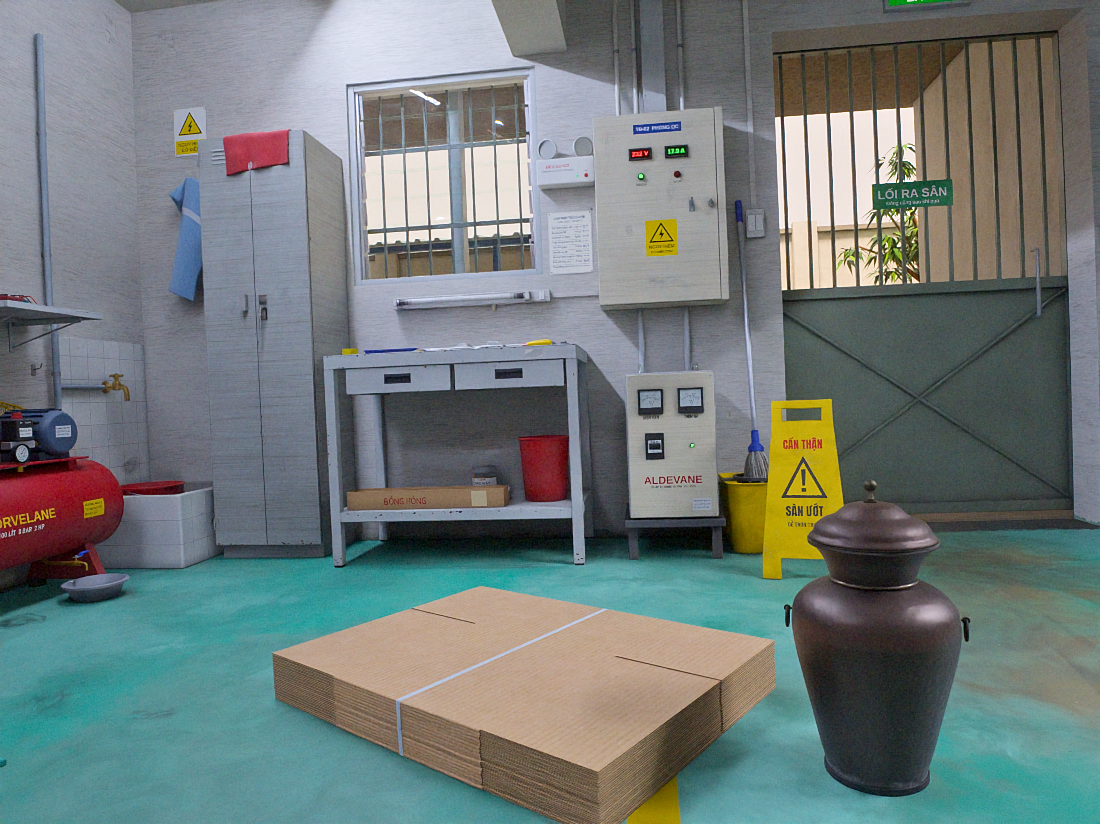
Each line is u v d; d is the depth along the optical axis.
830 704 1.131
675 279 3.015
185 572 2.862
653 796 1.143
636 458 2.756
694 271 3.005
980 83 4.410
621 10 3.200
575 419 2.721
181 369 3.505
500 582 2.530
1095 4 2.958
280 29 3.397
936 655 1.061
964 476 3.313
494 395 3.318
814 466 2.453
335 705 1.432
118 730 1.447
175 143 3.475
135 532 2.948
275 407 3.025
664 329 3.216
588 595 2.321
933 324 3.312
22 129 2.839
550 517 2.747
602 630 1.654
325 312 3.139
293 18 3.388
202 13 3.444
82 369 3.114
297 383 3.011
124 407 3.366
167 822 1.114
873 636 1.065
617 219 3.038
